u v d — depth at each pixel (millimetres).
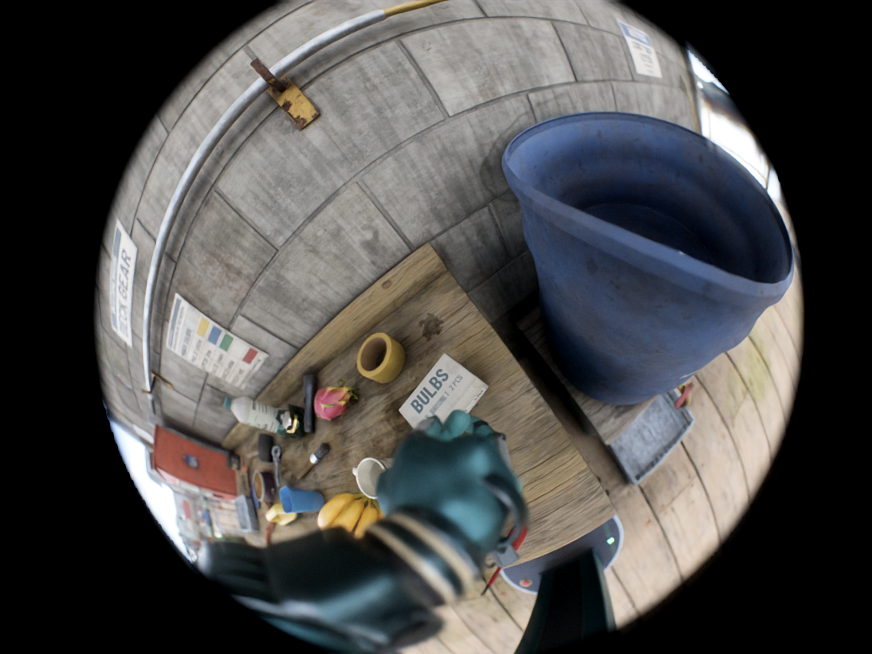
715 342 118
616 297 193
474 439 119
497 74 266
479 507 78
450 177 423
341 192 357
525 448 266
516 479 108
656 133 223
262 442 473
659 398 693
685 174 232
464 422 189
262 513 368
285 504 268
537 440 265
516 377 330
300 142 248
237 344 427
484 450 111
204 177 165
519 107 338
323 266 439
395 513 75
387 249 484
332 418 410
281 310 451
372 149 321
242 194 246
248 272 349
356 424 416
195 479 299
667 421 611
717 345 117
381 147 325
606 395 447
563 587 220
